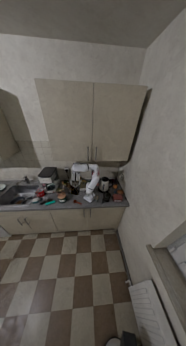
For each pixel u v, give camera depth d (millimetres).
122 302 1097
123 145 1027
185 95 528
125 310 1053
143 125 917
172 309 621
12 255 1418
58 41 798
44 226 1450
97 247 1540
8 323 965
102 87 737
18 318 990
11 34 760
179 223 568
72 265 1348
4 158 1057
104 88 742
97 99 779
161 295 712
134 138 1090
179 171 566
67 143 971
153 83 776
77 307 1058
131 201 1178
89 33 720
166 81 651
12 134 1174
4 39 773
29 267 1316
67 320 990
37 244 1546
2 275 1243
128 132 951
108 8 545
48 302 1080
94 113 834
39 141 1252
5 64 851
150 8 536
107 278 1253
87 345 887
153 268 796
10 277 1231
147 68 850
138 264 1029
